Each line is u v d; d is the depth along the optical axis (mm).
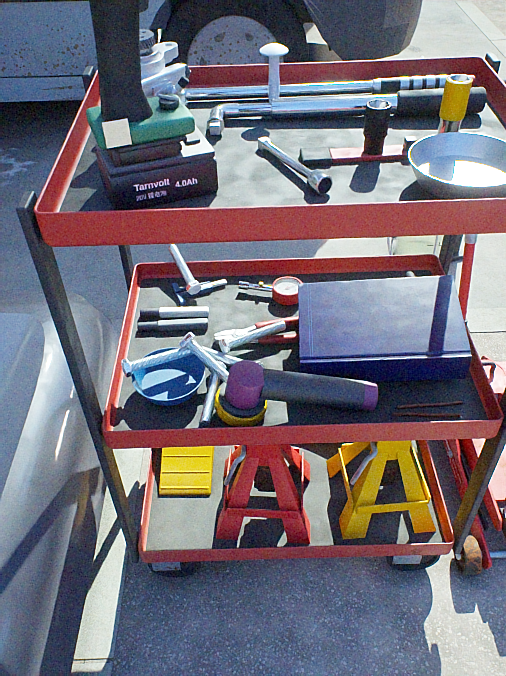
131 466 1372
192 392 874
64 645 925
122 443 844
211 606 1142
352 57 2361
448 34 3472
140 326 1009
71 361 736
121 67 573
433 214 603
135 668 1068
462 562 1160
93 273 1911
